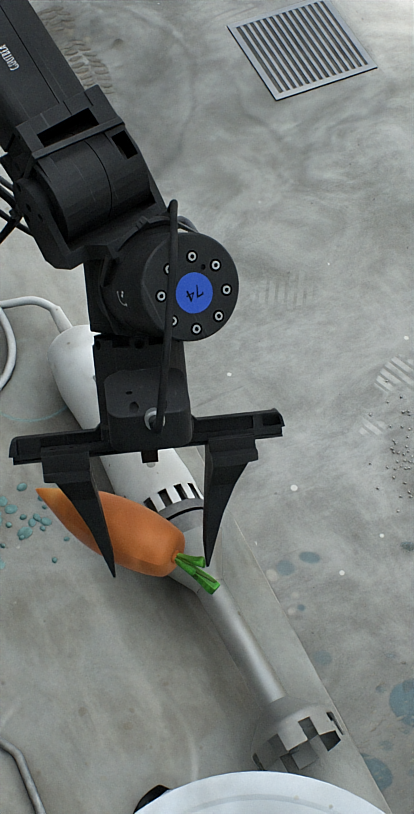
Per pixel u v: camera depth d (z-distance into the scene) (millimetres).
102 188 852
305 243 2359
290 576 2044
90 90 855
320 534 2080
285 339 2258
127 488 1076
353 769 1021
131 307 827
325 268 2333
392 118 2508
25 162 850
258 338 2257
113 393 826
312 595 2030
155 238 827
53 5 2632
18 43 853
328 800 812
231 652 1026
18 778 1011
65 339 1139
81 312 1222
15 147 872
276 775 818
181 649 1065
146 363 879
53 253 870
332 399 2202
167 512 1056
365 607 2022
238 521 2088
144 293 809
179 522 1051
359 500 2111
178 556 935
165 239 813
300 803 811
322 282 2318
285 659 1063
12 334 1195
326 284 2316
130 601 1084
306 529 2084
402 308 2295
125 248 837
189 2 2645
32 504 1125
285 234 2367
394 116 2511
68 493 895
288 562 2056
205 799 810
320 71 2557
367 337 2264
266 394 2203
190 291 821
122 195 862
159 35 2599
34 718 1034
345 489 2120
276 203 2401
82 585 1090
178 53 2577
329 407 2194
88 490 895
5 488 1131
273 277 2321
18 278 1239
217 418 912
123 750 1024
